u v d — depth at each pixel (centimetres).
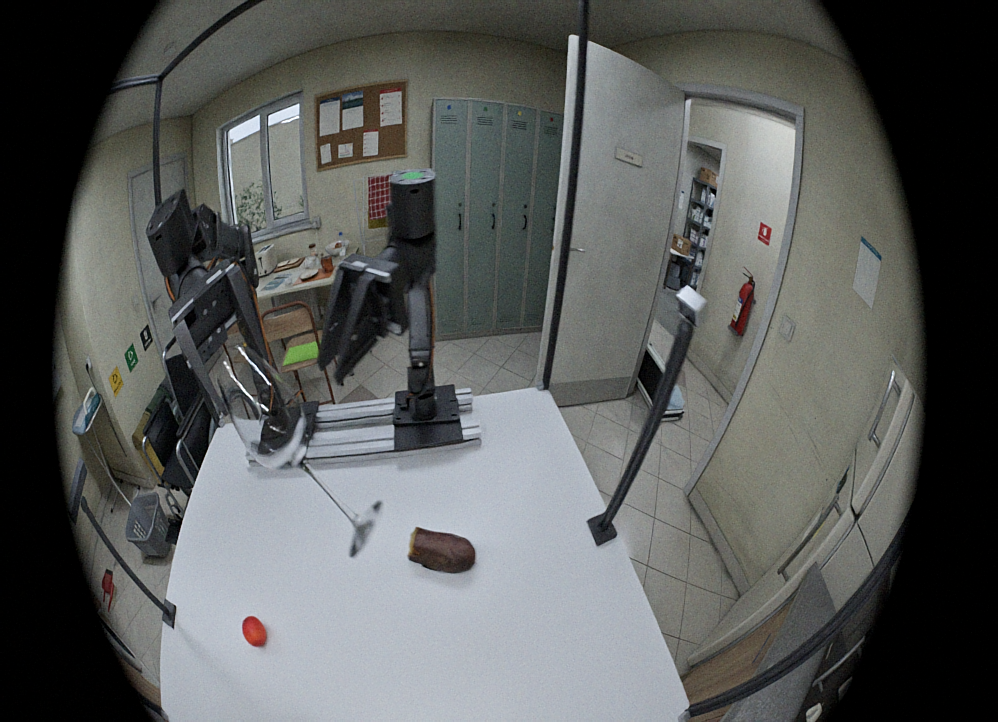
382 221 211.5
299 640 33.5
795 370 75.6
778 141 110.4
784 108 47.7
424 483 65.4
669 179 140.9
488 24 164.5
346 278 30.4
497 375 240.1
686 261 463.1
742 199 175.0
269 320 129.9
